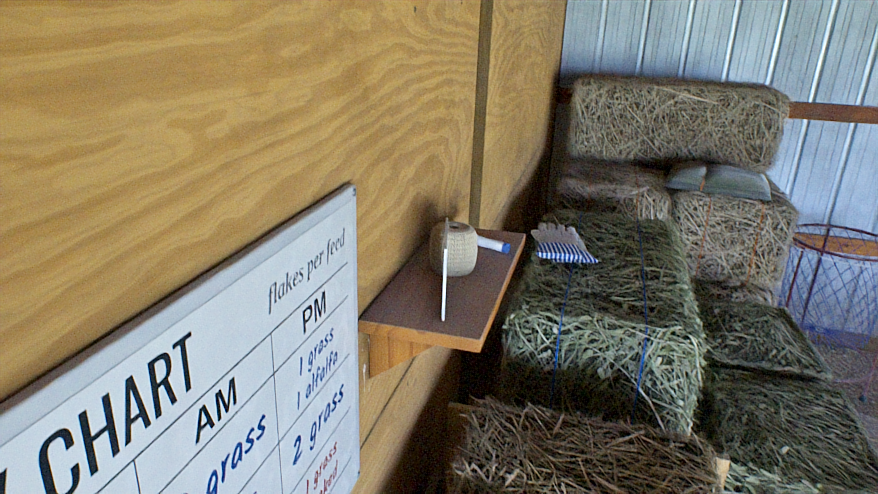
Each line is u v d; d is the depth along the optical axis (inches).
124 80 14.99
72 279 14.23
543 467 42.93
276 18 21.29
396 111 34.69
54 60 13.04
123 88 14.99
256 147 21.10
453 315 33.44
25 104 12.52
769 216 92.13
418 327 32.07
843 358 142.36
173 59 16.56
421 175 41.26
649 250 73.74
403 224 38.72
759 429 59.54
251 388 21.70
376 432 38.80
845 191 136.44
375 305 34.23
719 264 96.78
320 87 25.19
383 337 34.47
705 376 70.41
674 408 55.17
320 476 29.04
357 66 28.58
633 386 55.29
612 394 56.58
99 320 15.19
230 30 18.84
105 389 14.88
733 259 95.51
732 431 59.91
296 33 22.75
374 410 37.81
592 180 100.70
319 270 25.98
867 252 127.59
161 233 16.98
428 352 49.80
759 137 105.17
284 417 24.53
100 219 14.81
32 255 13.12
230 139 19.57
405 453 46.70
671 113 107.56
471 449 44.61
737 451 57.17
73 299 14.33
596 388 56.76
